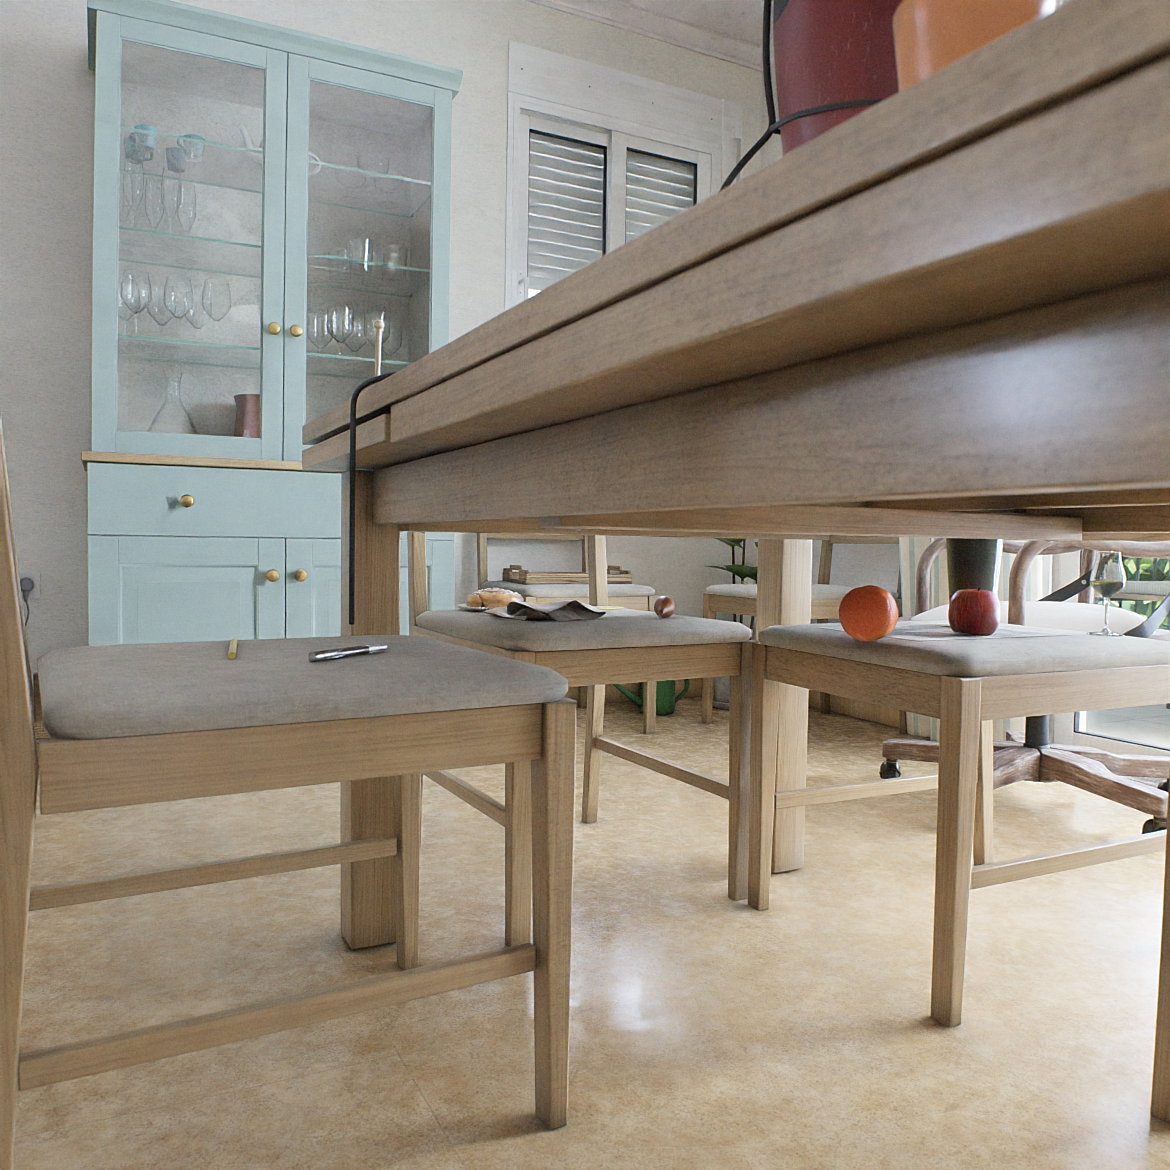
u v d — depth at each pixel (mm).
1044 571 2600
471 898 1540
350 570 1006
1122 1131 921
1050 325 373
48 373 2629
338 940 1365
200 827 1891
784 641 1426
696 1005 1187
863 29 718
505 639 1361
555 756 907
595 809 1975
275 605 2547
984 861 1698
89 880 1074
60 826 1873
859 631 1244
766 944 1375
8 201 2563
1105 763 2102
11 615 678
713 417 582
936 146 324
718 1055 1068
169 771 735
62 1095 958
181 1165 855
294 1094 975
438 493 1056
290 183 2563
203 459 2437
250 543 2510
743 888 1550
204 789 749
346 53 2601
